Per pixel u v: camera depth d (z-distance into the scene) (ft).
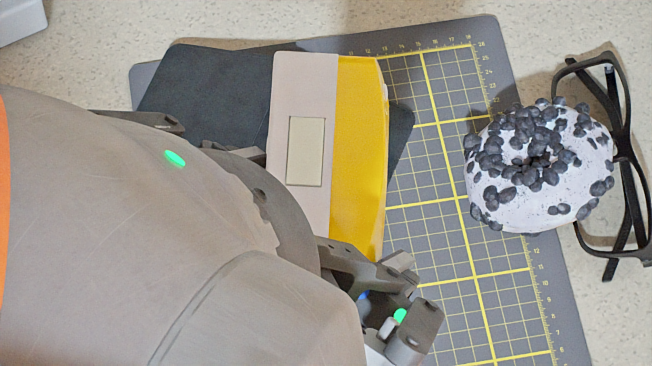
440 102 3.027
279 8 3.154
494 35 3.105
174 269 0.937
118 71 3.081
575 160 2.781
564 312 2.802
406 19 3.138
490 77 3.055
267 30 3.127
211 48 3.050
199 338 0.906
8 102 0.986
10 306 0.868
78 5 3.163
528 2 3.158
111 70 3.083
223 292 0.937
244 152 1.939
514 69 3.077
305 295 0.966
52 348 0.872
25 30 3.100
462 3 3.158
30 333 0.868
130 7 3.159
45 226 0.904
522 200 2.781
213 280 0.946
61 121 0.994
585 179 2.778
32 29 3.108
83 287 0.895
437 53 3.084
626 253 2.807
